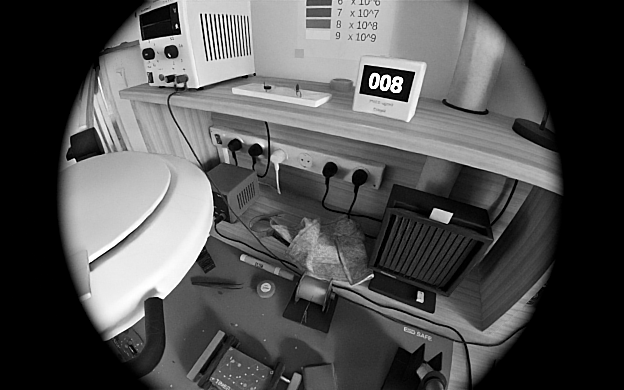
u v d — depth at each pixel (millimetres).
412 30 381
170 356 336
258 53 541
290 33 481
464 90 327
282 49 510
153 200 111
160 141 569
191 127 648
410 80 248
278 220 623
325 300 371
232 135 670
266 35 506
